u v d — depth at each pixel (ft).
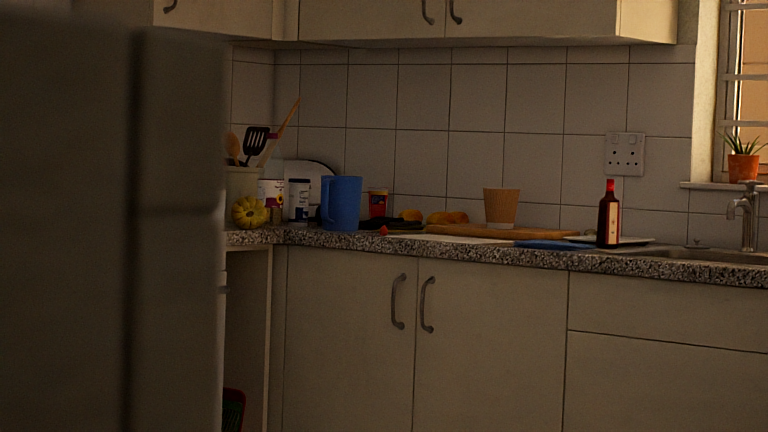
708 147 13.622
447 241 12.742
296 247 13.720
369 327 13.213
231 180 14.367
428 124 15.121
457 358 12.640
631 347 11.633
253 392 13.906
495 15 13.340
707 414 11.250
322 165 15.817
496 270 12.388
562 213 14.181
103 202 1.116
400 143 15.341
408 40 14.180
